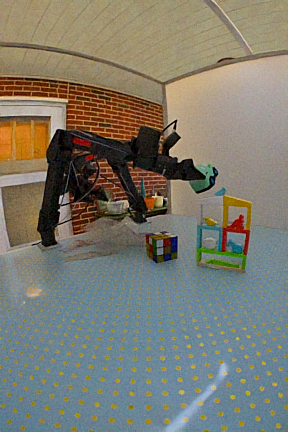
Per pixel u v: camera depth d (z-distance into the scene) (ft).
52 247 2.304
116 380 0.627
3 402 0.395
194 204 3.862
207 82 2.959
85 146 1.770
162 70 6.056
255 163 2.791
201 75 2.990
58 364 0.681
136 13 2.825
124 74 6.270
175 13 2.811
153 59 5.238
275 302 1.028
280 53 1.766
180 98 3.484
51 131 6.150
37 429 0.331
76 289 1.374
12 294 1.228
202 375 0.627
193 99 3.286
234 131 2.907
